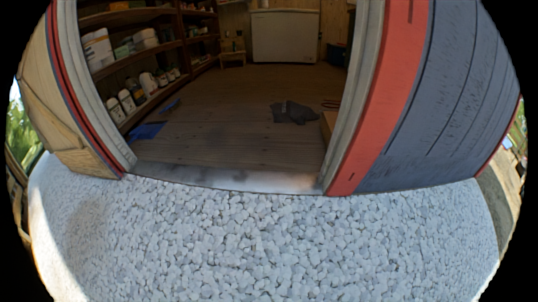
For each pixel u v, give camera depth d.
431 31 0.107
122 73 0.945
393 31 0.130
